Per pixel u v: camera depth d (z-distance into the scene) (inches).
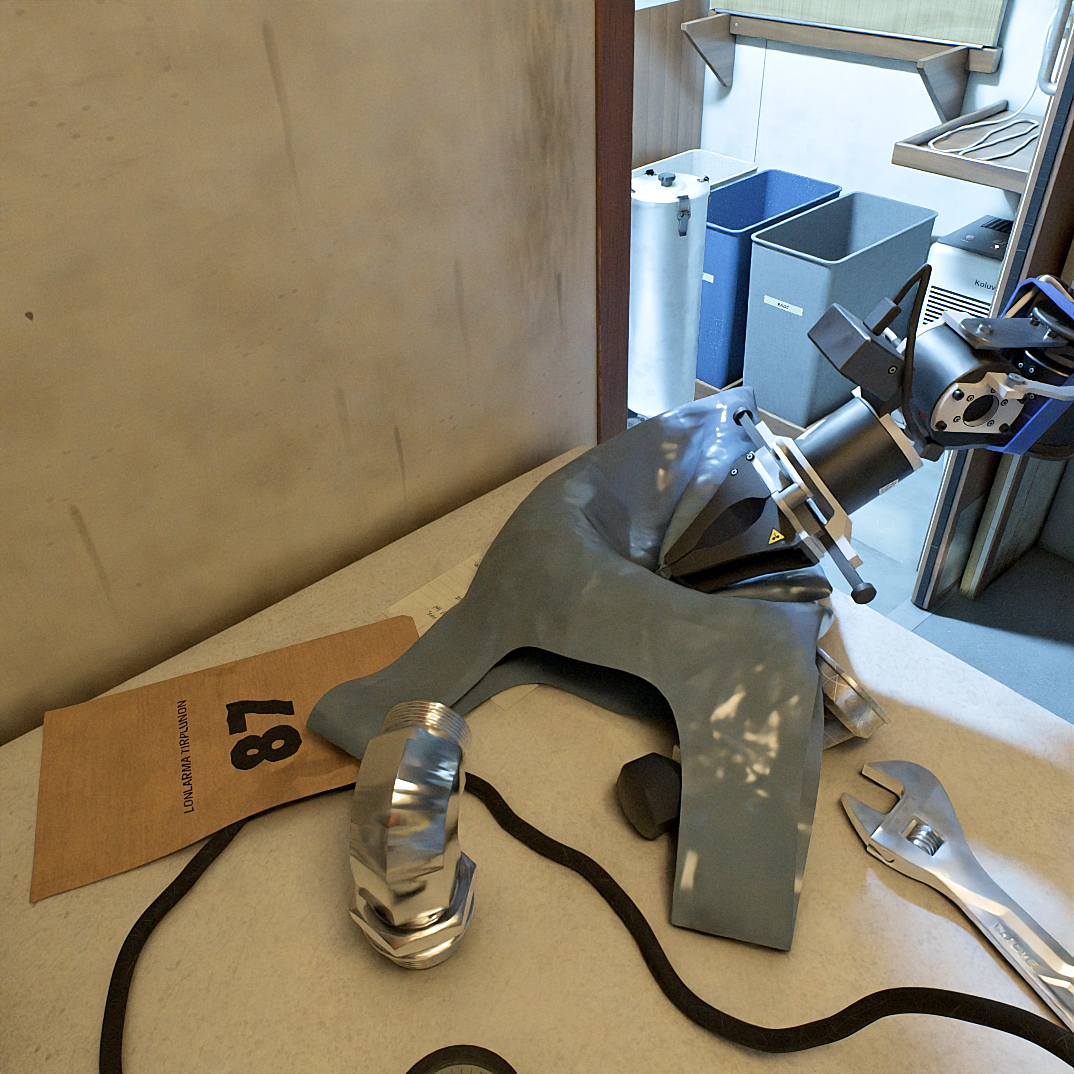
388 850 15.19
